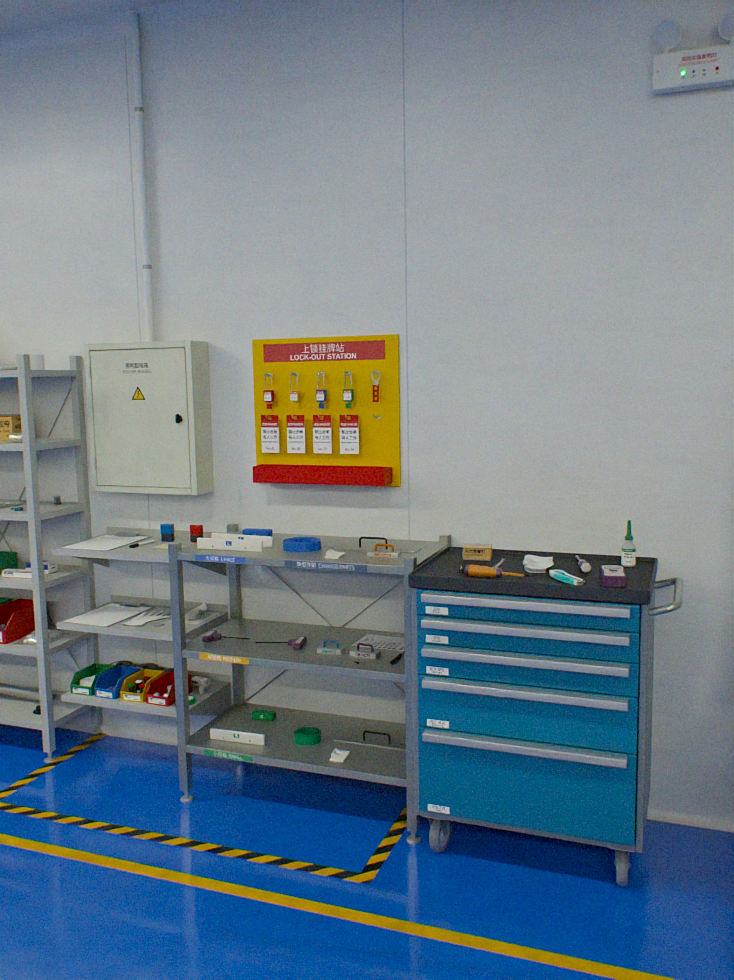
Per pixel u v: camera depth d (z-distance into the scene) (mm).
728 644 2886
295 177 3226
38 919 2518
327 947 2370
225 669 3605
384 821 3037
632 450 2918
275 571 3463
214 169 3340
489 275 3016
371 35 3059
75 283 3632
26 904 2592
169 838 2948
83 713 3903
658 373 2859
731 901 2541
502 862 2767
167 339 3508
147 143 3429
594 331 2914
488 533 3132
